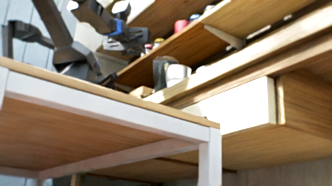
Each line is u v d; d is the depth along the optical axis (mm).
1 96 538
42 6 811
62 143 1006
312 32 731
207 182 749
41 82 582
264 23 1527
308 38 749
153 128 698
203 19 1523
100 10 974
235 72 919
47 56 1803
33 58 1761
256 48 851
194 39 1679
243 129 855
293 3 1390
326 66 862
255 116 827
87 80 834
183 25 1746
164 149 889
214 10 1467
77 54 853
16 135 947
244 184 1463
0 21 1722
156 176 1645
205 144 782
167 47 1763
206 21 1536
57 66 904
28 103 702
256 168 1343
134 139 922
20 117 793
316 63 852
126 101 669
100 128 842
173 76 1194
